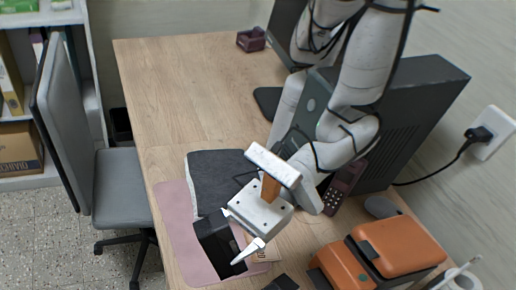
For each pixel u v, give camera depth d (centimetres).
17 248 169.3
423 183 86.0
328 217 81.9
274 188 50.6
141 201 123.6
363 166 68.3
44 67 89.9
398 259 59.3
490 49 66.8
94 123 194.8
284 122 84.4
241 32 128.5
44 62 96.3
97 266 163.7
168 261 74.1
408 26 39.5
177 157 94.0
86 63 167.2
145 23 160.3
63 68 98.0
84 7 125.0
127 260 165.9
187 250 75.7
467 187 75.4
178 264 73.7
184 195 85.5
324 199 79.1
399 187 93.5
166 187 87.0
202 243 52.4
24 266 163.3
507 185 67.7
